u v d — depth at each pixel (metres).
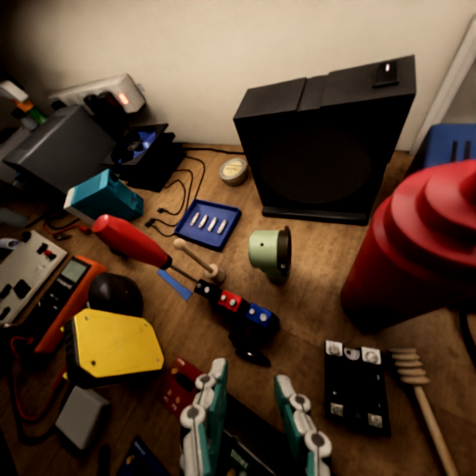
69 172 0.464
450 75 0.199
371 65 0.163
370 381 0.168
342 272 0.237
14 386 0.311
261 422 0.189
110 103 0.414
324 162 0.206
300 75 0.268
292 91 0.183
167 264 0.213
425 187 0.077
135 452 0.218
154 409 0.233
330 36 0.223
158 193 0.435
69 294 0.325
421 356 0.182
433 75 0.214
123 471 0.213
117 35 0.336
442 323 0.188
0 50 0.515
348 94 0.156
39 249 0.444
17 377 0.316
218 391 0.141
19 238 0.548
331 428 0.179
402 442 0.162
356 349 0.194
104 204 0.369
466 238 0.070
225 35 0.267
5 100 0.777
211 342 0.248
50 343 0.308
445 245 0.073
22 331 0.317
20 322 0.382
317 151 0.197
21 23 0.406
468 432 0.153
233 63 0.292
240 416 0.196
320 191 0.244
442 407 0.164
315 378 0.199
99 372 0.173
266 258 0.185
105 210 0.380
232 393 0.216
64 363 0.305
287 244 0.178
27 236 0.504
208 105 0.376
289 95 0.182
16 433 0.276
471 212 0.067
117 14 0.306
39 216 0.572
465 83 0.209
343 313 0.217
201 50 0.297
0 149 0.554
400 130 0.157
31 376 0.314
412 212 0.082
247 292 0.264
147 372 0.220
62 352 0.316
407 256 0.085
